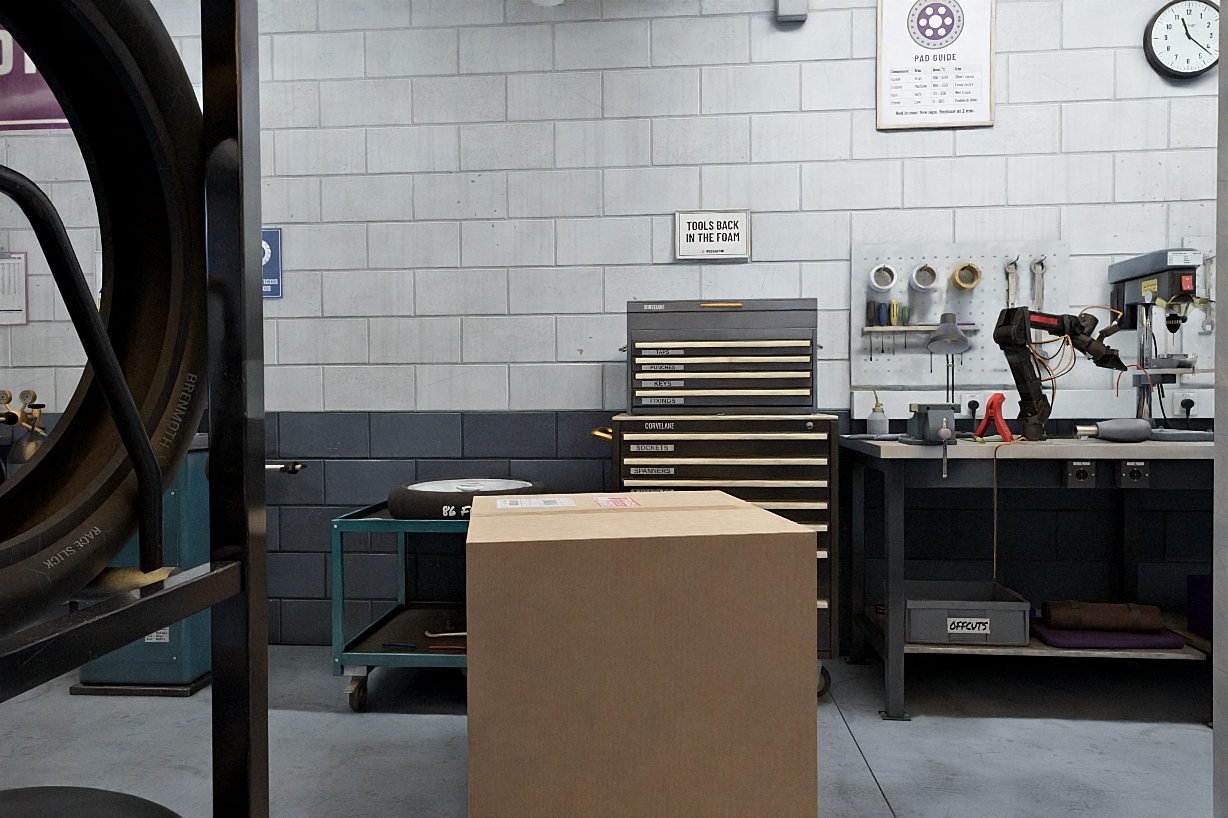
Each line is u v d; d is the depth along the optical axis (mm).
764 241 3276
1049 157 3181
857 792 2169
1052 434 3200
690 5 3283
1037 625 2841
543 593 1691
